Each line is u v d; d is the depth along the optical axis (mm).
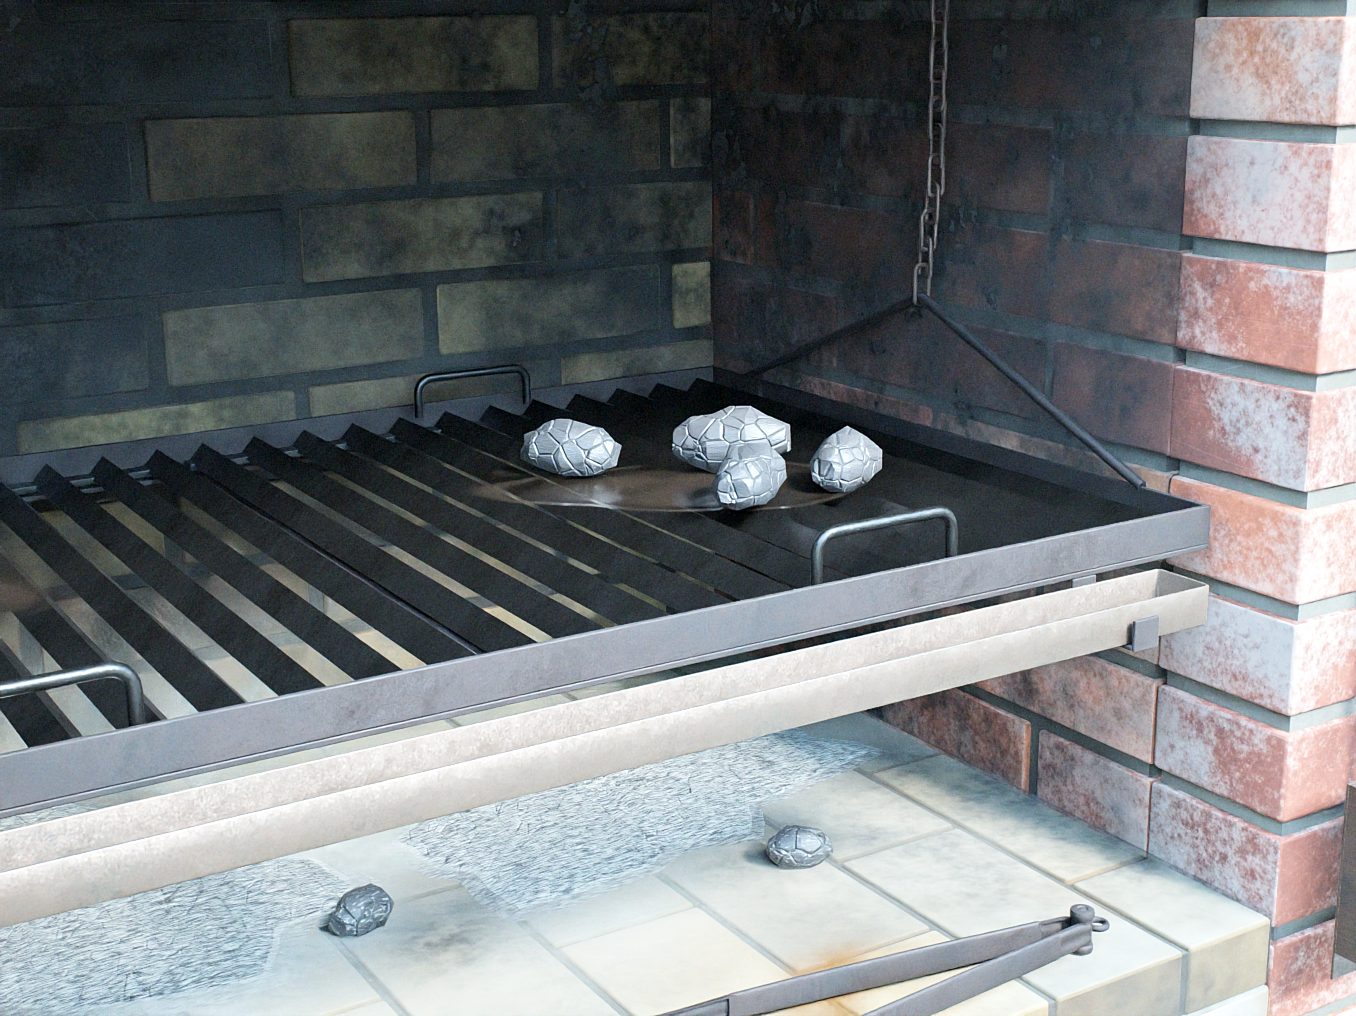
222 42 1441
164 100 1429
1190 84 1207
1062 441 1354
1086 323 1315
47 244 1405
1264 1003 1259
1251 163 1171
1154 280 1254
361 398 1566
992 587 1127
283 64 1469
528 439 1326
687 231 1698
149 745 866
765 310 1657
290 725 902
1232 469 1221
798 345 1621
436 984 1177
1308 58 1123
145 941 1224
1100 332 1304
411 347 1582
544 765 925
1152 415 1273
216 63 1443
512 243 1608
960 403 1446
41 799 845
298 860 1343
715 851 1351
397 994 1166
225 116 1461
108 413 1456
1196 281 1224
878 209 1498
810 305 1597
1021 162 1347
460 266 1590
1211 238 1215
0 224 1384
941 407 1466
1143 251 1258
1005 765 1464
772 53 1591
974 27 1369
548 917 1257
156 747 869
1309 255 1151
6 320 1408
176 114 1441
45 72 1378
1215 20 1179
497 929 1242
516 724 961
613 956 1204
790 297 1621
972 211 1401
